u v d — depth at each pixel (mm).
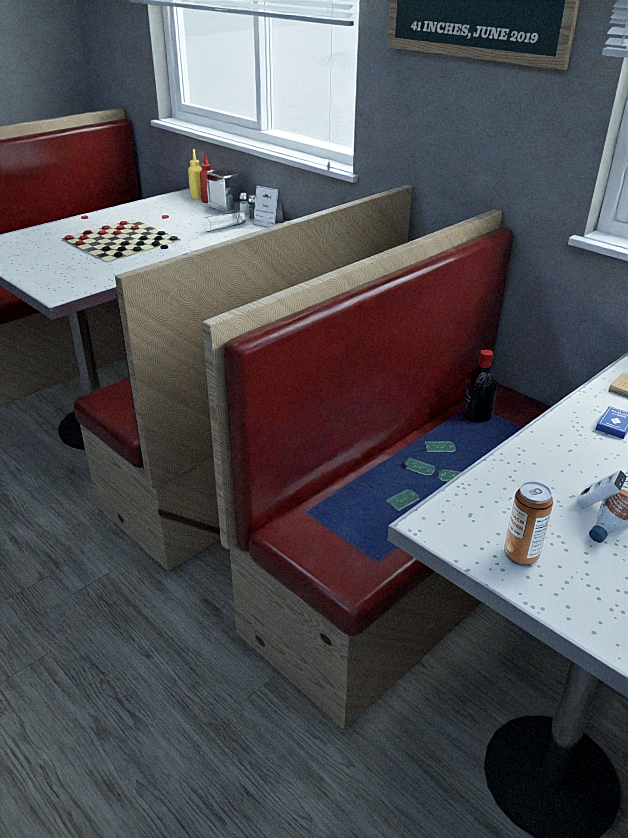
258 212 2855
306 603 1745
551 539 1395
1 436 2960
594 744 1828
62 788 1747
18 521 2535
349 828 1673
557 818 1675
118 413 2275
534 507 1253
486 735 1869
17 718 1902
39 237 2751
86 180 3390
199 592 2268
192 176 3099
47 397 3210
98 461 2405
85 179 3385
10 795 1732
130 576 2322
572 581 1305
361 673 1809
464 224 2092
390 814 1700
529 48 1948
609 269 2050
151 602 2233
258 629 2014
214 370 1610
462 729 1883
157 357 1933
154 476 2106
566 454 1623
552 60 1917
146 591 2270
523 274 2257
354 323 1802
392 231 2427
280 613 1879
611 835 1663
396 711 1925
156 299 1854
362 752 1828
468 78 2133
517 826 1679
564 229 2101
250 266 2037
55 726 1883
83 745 1840
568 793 1724
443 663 2053
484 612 2208
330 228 2206
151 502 2213
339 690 1810
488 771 1768
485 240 2107
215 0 2683
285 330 1640
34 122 3176
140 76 3283
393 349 1974
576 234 2081
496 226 2209
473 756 1821
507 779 1752
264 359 1622
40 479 2730
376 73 2359
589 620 1231
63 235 2770
